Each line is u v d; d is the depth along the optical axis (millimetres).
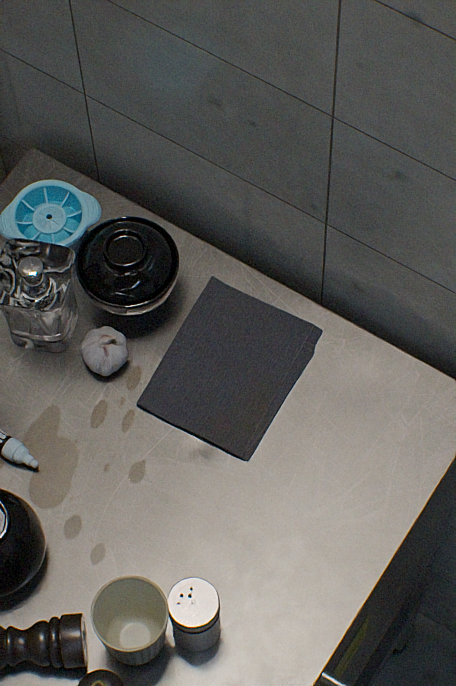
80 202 1894
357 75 1555
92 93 1881
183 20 1650
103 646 1768
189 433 1865
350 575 1792
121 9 1699
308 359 1894
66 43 1822
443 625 2651
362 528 1814
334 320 1916
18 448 1839
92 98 1890
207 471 1846
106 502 1834
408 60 1491
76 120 1957
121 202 1987
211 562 1803
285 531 1815
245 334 1907
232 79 1686
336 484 1835
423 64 1483
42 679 1755
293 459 1849
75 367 1901
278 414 1871
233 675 1751
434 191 1641
